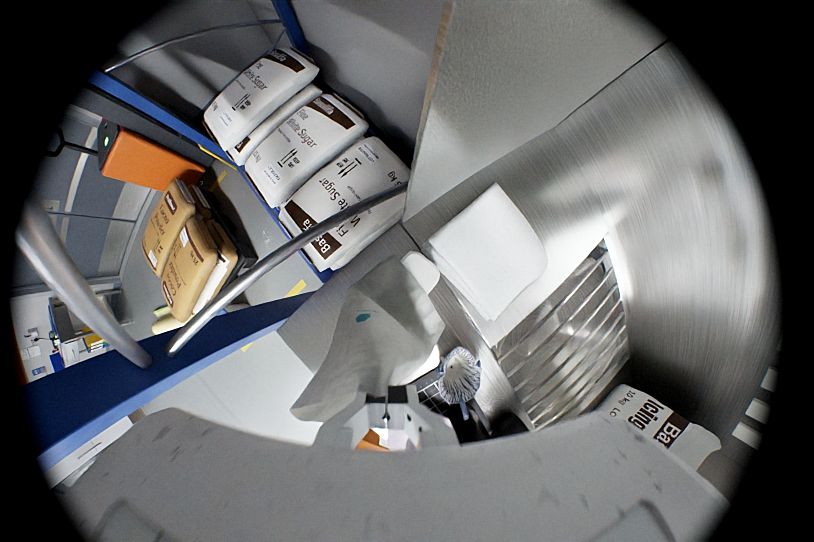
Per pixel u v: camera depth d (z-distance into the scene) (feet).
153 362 0.466
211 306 0.659
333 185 2.251
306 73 1.508
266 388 4.357
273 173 2.122
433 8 0.467
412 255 0.825
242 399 4.453
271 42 1.819
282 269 3.750
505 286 0.953
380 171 2.217
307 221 2.349
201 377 4.319
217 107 1.414
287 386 4.338
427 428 0.221
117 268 3.222
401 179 2.255
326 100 1.917
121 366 0.323
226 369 4.247
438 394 1.143
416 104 1.692
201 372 4.281
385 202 2.325
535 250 0.852
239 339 1.033
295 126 1.987
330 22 0.931
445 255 0.917
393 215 2.498
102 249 2.282
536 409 1.547
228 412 4.581
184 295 2.455
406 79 1.395
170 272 2.363
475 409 1.179
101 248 2.229
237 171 3.191
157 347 0.513
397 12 0.601
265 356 4.162
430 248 0.932
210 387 4.390
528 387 1.705
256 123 1.777
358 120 2.026
